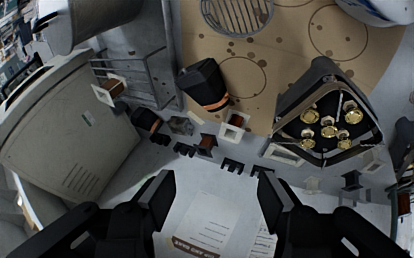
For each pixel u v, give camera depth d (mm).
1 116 101
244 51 189
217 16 157
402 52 71
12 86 340
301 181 414
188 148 479
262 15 138
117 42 236
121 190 439
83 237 247
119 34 219
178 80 209
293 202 61
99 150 372
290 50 162
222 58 210
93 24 115
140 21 188
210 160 515
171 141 510
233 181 479
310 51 151
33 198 199
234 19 155
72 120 264
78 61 227
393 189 236
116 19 144
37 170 183
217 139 394
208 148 360
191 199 437
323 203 409
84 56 235
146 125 378
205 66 195
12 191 273
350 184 276
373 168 202
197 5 151
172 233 363
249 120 296
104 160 400
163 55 236
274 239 347
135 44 231
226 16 155
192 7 155
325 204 405
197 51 214
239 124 279
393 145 160
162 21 181
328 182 365
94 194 374
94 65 270
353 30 100
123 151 479
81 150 309
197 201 431
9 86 315
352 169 282
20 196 199
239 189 460
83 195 329
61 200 364
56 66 197
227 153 434
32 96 150
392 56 87
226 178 486
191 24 178
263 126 294
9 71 584
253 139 340
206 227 379
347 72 145
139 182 463
